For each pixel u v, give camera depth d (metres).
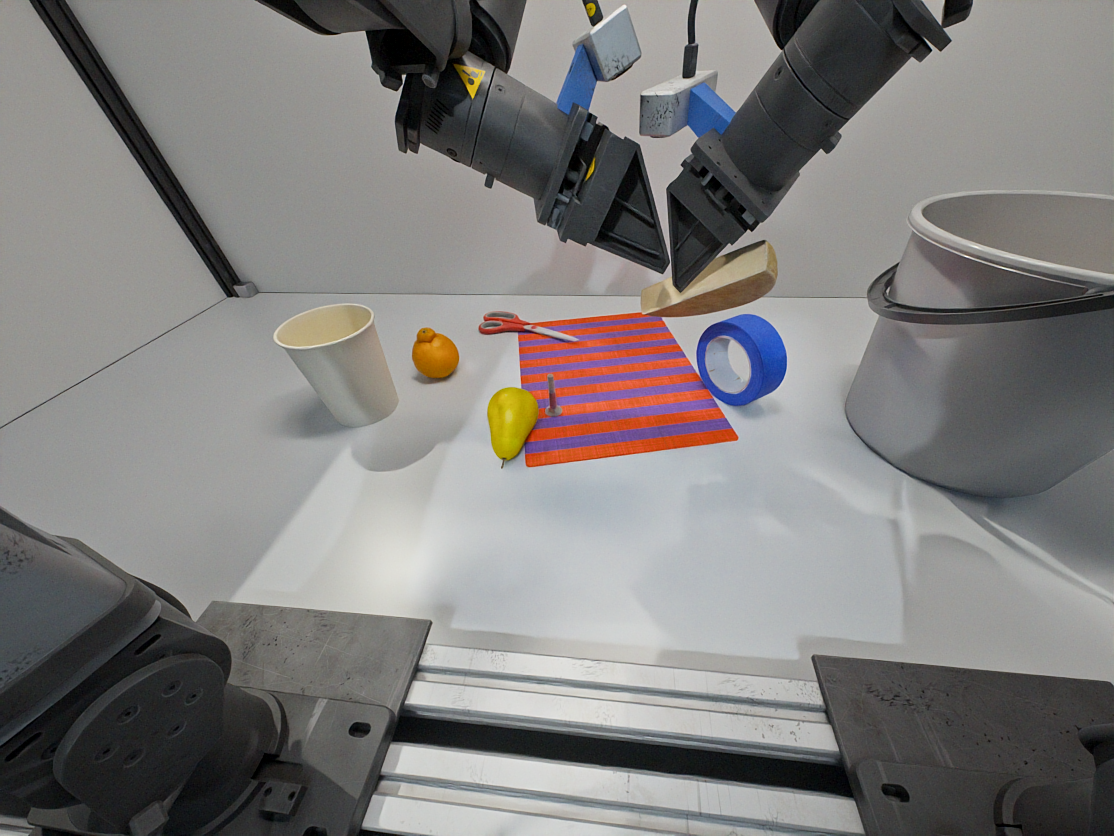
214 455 0.518
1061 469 0.381
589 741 0.285
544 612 0.354
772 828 0.227
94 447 0.538
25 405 0.600
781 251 0.748
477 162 0.280
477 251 0.803
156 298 0.762
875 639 0.329
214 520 0.441
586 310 0.792
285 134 0.697
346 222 0.789
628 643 0.333
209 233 0.827
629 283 0.817
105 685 0.156
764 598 0.357
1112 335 0.288
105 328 0.689
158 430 0.560
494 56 0.273
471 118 0.255
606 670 0.283
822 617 0.343
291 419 0.568
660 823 0.230
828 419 0.530
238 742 0.218
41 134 0.606
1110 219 0.411
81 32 0.624
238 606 0.321
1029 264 0.292
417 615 0.356
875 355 0.454
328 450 0.518
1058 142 0.606
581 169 0.270
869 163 0.645
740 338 0.492
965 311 0.330
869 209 0.688
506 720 0.274
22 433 0.565
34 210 0.601
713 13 0.549
